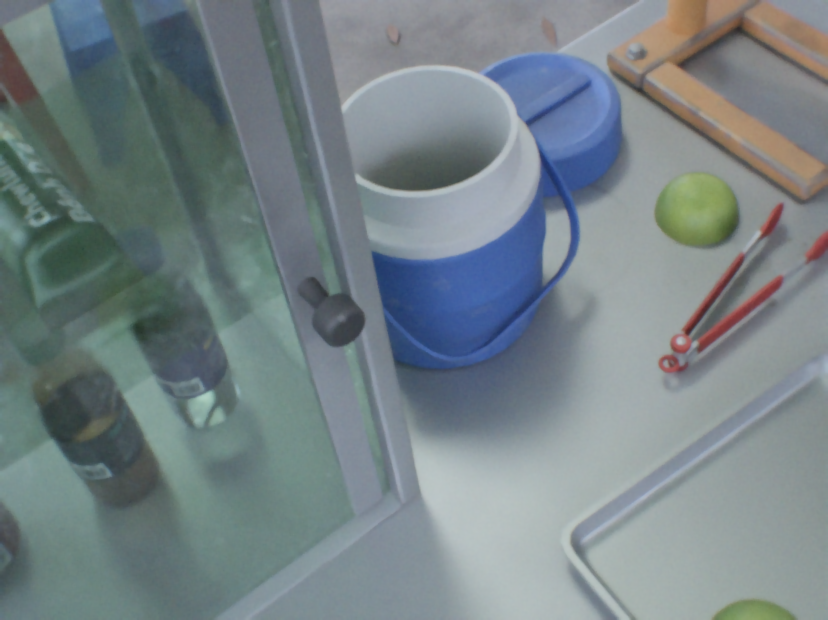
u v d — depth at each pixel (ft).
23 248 1.882
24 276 1.889
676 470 2.561
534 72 3.362
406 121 2.780
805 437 2.603
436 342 2.744
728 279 2.861
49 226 1.887
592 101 3.252
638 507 2.530
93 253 1.928
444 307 2.626
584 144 3.106
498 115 2.639
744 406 2.591
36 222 1.897
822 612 2.339
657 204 3.074
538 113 3.227
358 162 2.734
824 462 2.557
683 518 2.508
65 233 1.894
